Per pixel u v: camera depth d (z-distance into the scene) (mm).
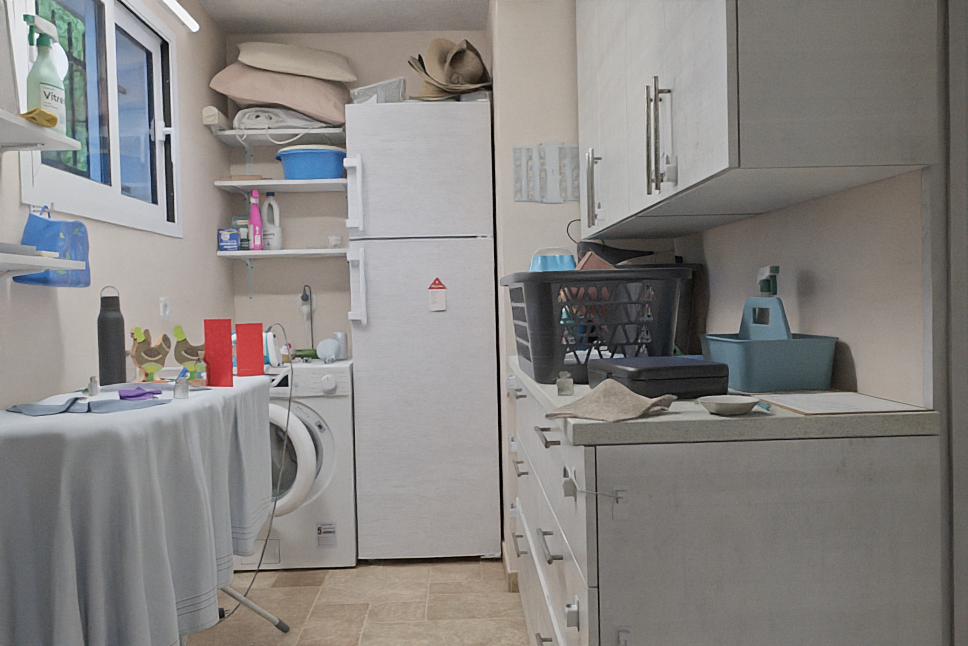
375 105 3629
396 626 3004
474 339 3672
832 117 1482
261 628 3016
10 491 1617
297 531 3647
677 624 1499
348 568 3675
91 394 2225
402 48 4260
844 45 1479
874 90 1482
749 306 2082
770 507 1498
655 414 1549
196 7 3754
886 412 1507
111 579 1697
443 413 3673
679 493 1493
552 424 1990
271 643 2880
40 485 1630
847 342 1858
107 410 1898
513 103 3271
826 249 1952
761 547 1500
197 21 3763
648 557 1494
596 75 2800
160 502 1777
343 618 3093
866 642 1510
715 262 2790
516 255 3288
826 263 1953
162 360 2449
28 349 2210
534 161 3274
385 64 4260
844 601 1507
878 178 1669
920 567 1509
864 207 1765
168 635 1780
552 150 3274
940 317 1526
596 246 3147
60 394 2207
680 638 1500
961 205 1509
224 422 2219
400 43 4259
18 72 2084
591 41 2881
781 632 1505
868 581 1507
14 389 2135
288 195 4264
